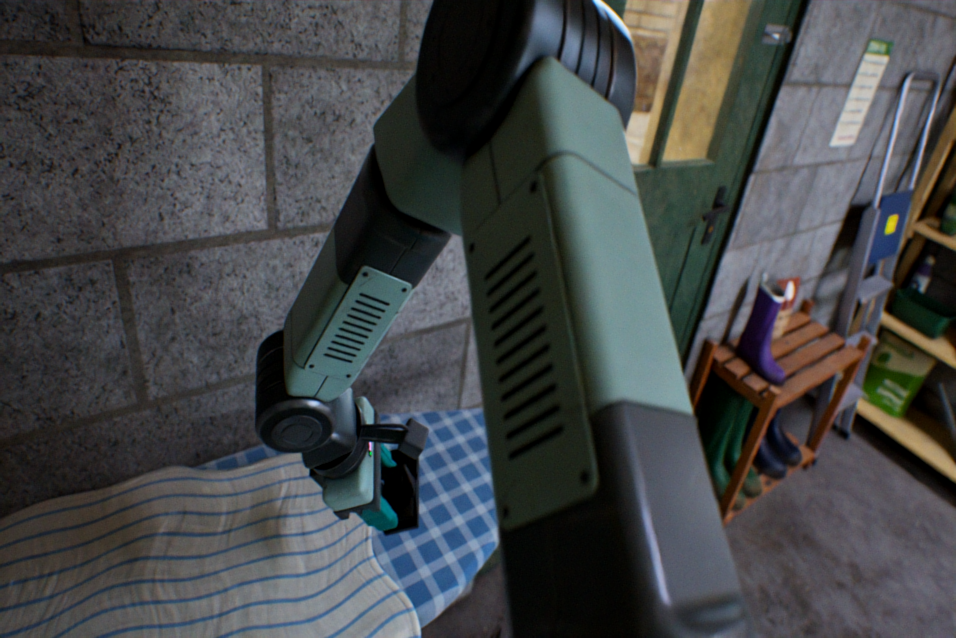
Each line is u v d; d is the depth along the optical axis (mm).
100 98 718
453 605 1821
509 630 224
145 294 852
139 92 740
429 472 972
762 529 2322
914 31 2058
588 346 213
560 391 216
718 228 1871
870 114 2135
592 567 195
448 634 1745
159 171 793
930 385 2939
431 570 830
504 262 252
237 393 1018
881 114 2196
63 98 696
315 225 971
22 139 689
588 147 257
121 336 857
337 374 466
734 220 1874
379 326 439
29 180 710
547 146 244
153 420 944
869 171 2373
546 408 221
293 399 473
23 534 758
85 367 845
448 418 1084
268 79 828
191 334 921
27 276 753
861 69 1928
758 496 2296
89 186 751
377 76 923
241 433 1059
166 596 728
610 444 200
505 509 231
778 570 2174
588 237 231
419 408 1324
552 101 251
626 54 302
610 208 252
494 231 260
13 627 671
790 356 2225
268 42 805
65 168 727
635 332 231
